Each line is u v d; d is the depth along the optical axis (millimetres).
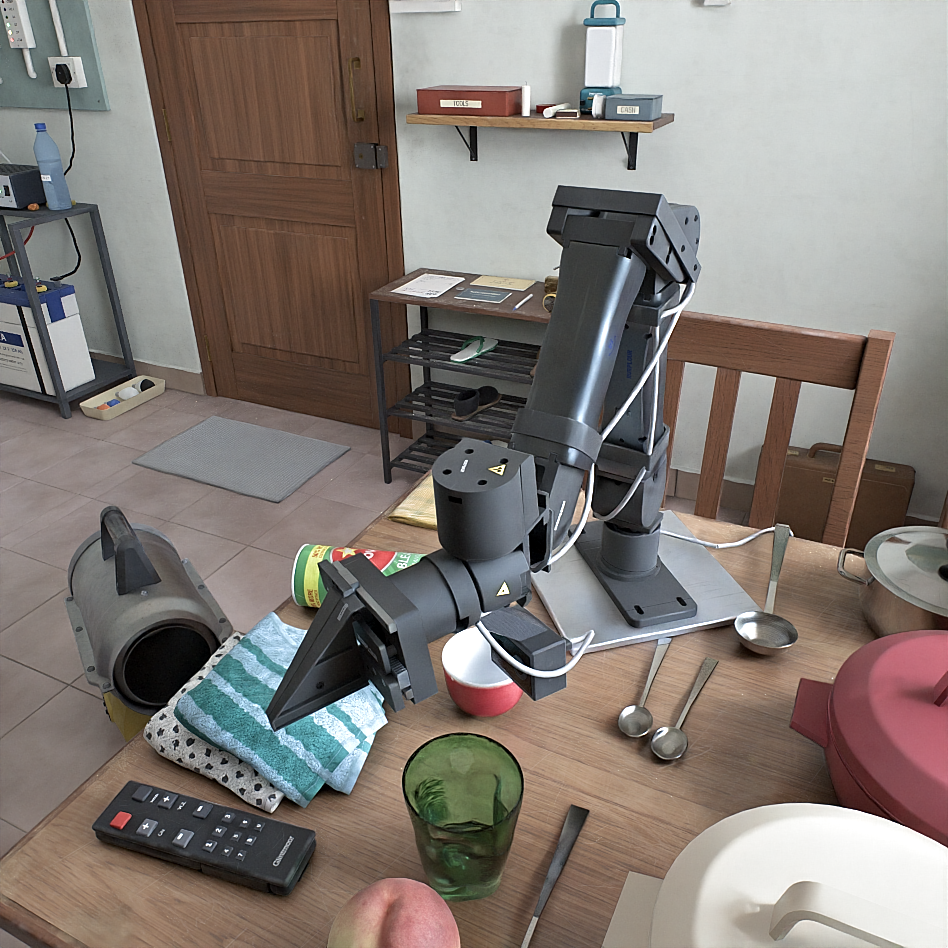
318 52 2432
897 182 1917
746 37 1924
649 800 671
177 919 591
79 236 3222
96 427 3061
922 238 1944
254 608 2104
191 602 1563
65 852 640
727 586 899
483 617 620
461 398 2498
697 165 2095
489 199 2388
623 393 777
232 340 3117
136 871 625
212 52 2594
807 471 2187
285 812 668
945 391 2068
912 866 485
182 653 1707
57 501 2595
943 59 1778
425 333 2635
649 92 2070
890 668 652
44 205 3062
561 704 766
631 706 753
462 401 2436
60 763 1677
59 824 663
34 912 598
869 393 1129
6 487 2680
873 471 2136
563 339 649
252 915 592
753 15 1898
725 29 1936
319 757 666
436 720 752
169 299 3153
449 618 582
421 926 506
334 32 2390
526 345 2497
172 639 1766
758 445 2351
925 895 468
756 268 2141
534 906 594
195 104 2719
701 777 690
